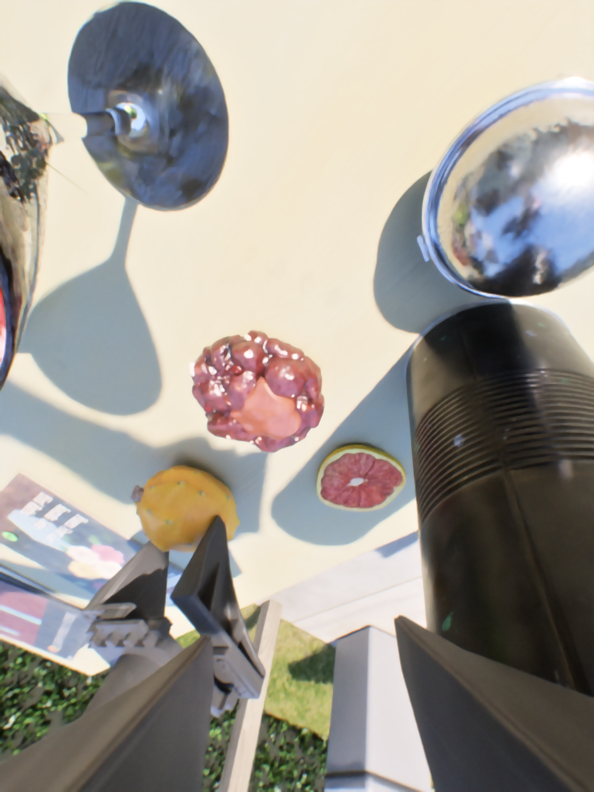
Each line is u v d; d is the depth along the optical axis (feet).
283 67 0.583
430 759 0.250
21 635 2.538
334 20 0.542
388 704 6.294
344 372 0.893
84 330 0.956
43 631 2.398
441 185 0.536
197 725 0.262
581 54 0.519
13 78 0.655
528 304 0.712
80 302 0.907
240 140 0.651
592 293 0.696
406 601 6.380
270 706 11.251
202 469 1.204
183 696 0.245
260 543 1.403
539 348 0.586
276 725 11.742
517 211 0.450
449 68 0.551
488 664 0.211
